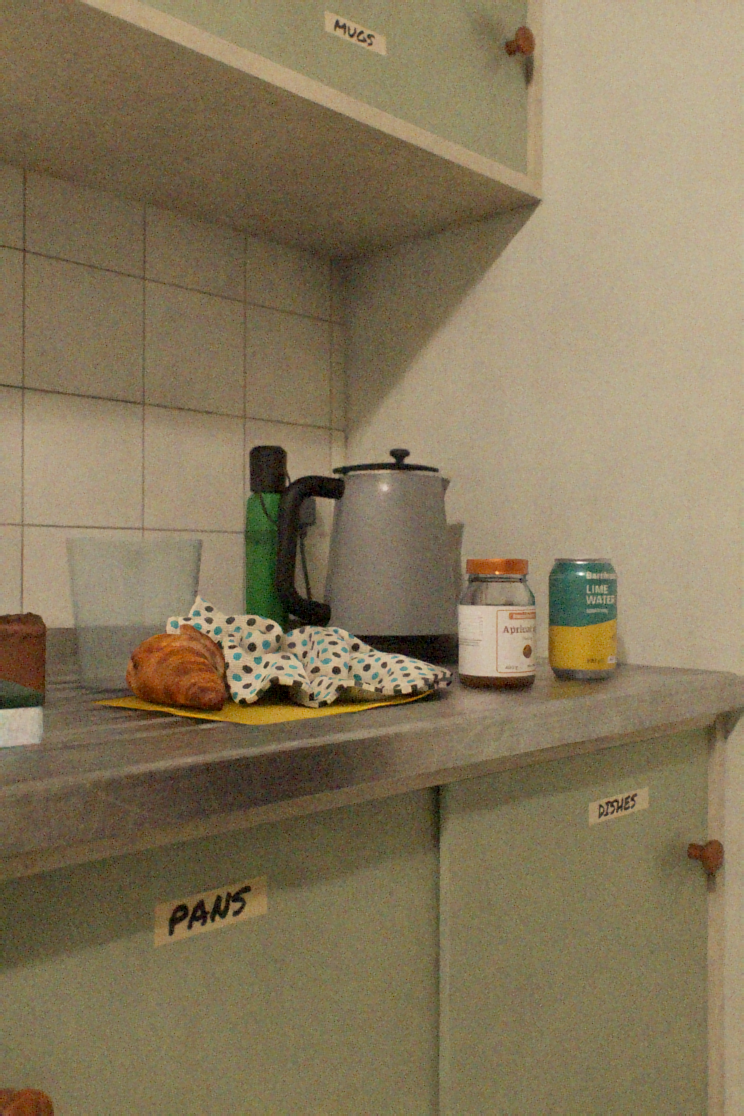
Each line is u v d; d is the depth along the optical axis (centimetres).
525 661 88.0
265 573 114.4
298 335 137.4
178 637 79.6
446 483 116.8
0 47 84.5
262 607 114.4
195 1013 60.1
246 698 77.8
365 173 111.2
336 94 96.1
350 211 123.0
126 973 56.9
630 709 85.4
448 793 74.1
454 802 74.4
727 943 102.2
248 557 115.6
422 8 105.8
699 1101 100.0
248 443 131.4
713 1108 101.0
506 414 123.0
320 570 140.1
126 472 118.9
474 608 88.1
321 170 110.4
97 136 101.9
